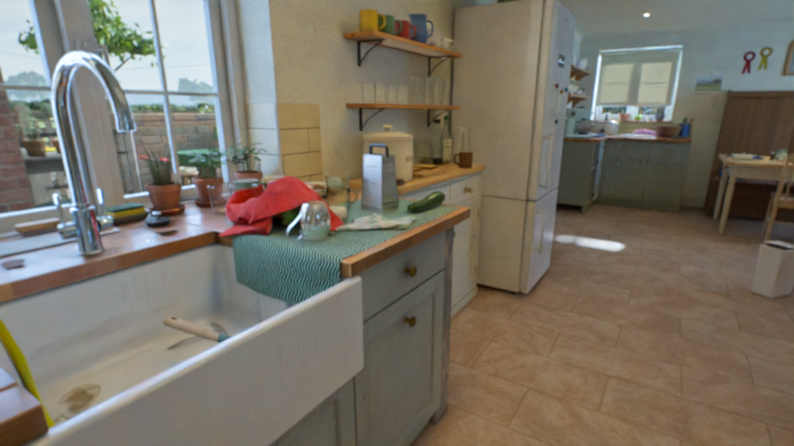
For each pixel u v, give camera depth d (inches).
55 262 37.50
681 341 91.61
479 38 101.80
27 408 19.30
